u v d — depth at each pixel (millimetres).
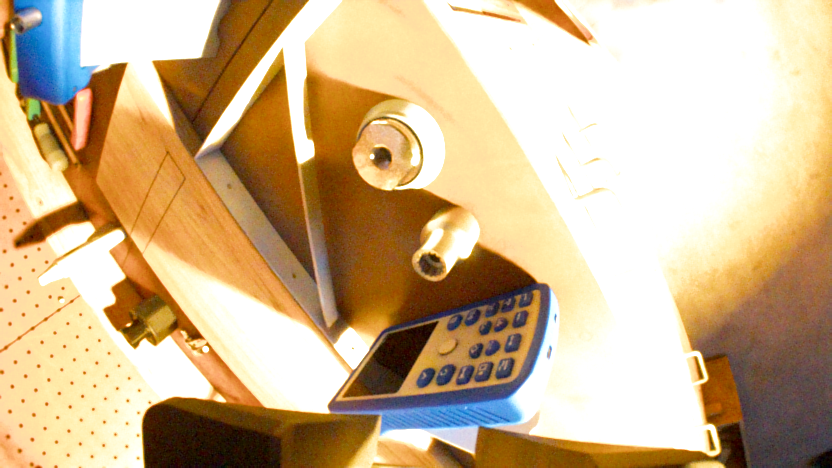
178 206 323
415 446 343
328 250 287
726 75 746
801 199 765
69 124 387
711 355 1089
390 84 205
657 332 474
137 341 461
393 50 195
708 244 952
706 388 1002
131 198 365
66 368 411
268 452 53
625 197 406
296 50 205
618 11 206
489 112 190
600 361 231
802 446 1039
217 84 259
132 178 345
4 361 343
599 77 900
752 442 1149
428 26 181
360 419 95
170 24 200
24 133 461
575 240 202
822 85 625
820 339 867
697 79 787
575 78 928
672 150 895
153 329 469
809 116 674
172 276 400
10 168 430
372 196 246
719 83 764
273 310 328
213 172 278
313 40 211
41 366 383
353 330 321
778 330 937
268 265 300
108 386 449
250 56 235
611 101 914
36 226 443
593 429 262
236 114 248
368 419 102
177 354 557
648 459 51
